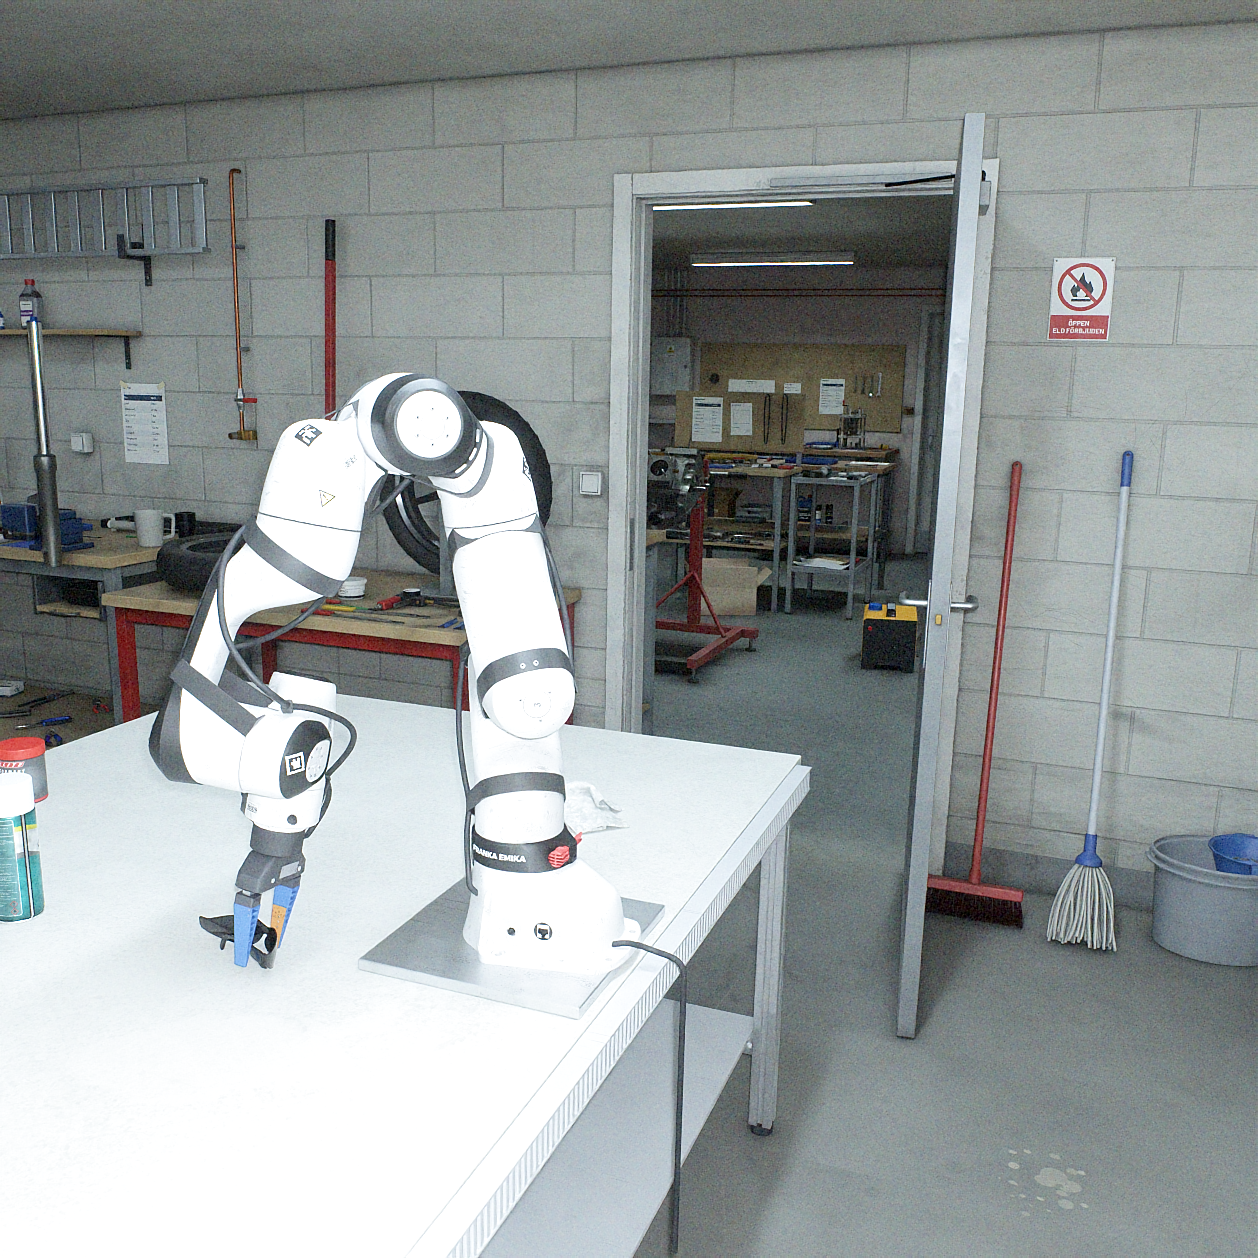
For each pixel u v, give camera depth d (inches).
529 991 53.59
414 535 150.28
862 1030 110.19
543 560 54.57
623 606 152.56
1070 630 133.33
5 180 177.25
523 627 53.02
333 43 131.92
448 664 164.61
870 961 123.27
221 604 49.54
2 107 166.79
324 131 155.82
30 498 147.80
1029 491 132.09
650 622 183.07
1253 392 122.02
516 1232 70.36
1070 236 125.55
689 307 417.13
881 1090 100.91
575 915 55.70
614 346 146.23
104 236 167.88
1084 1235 83.86
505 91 145.58
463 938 58.46
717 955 124.00
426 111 149.94
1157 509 127.58
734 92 135.50
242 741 50.23
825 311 400.12
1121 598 130.67
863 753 191.17
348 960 57.24
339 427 50.09
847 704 219.40
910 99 128.75
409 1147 43.53
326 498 49.16
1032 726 136.92
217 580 49.82
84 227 173.42
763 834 75.14
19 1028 50.65
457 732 58.40
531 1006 53.12
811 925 131.14
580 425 150.47
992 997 116.42
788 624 288.31
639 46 131.24
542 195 146.42
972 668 138.19
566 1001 52.80
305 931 60.08
